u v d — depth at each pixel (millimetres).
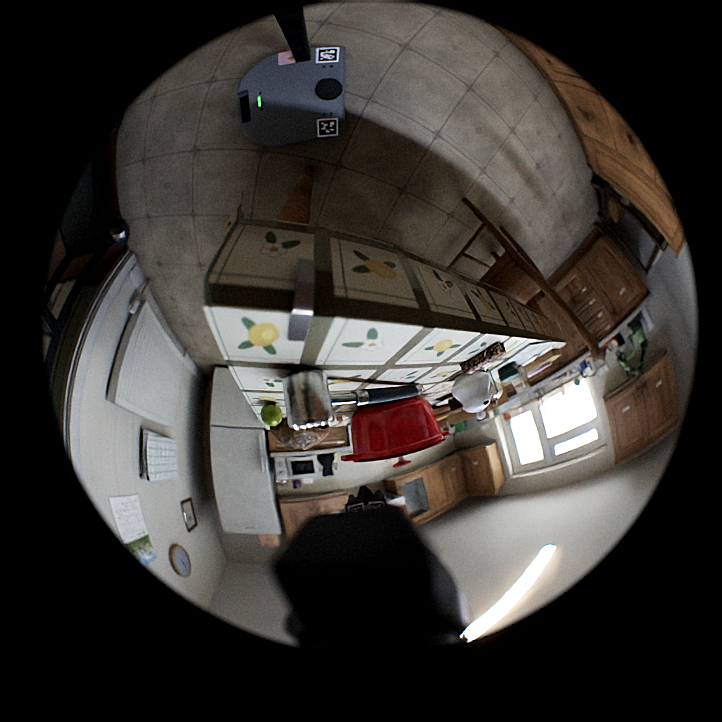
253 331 136
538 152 460
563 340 671
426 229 897
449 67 198
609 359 962
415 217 830
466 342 244
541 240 1012
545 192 668
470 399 369
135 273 507
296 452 1468
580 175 474
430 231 911
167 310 870
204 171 398
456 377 421
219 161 397
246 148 403
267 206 637
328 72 186
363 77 266
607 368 961
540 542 443
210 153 350
